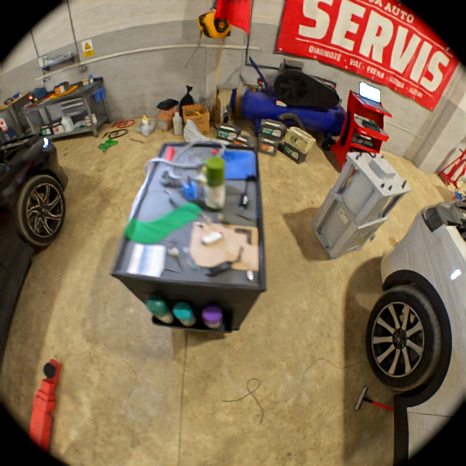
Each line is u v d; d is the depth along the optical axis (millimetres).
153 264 627
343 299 1561
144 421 949
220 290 608
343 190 1583
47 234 1508
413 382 722
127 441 834
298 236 1890
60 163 2365
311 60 2172
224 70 2352
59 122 2524
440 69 1558
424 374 670
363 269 1732
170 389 1115
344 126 2257
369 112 2030
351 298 1567
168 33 1908
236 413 1053
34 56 1639
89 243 1683
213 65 2287
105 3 1344
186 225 722
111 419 909
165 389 1111
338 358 1281
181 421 988
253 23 1810
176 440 899
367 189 1253
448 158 2910
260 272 630
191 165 879
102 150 2513
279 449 889
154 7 1549
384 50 1713
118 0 1356
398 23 1293
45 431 655
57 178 1616
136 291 709
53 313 1268
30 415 726
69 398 918
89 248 1655
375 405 1023
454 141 2332
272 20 1748
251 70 2423
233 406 1082
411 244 1053
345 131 2243
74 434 761
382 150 3224
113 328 1305
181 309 692
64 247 1628
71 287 1426
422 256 915
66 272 1493
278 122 2398
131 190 2080
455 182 2935
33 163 1204
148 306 649
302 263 1736
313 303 1538
